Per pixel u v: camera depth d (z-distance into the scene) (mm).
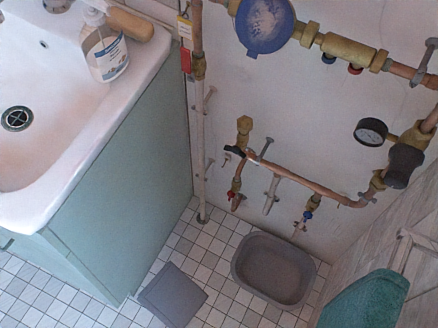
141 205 1169
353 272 1121
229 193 1208
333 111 895
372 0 660
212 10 828
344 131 930
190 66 807
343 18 706
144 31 861
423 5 632
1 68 1012
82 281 1170
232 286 1543
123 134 878
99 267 1089
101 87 948
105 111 827
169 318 1475
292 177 1048
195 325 1491
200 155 1184
